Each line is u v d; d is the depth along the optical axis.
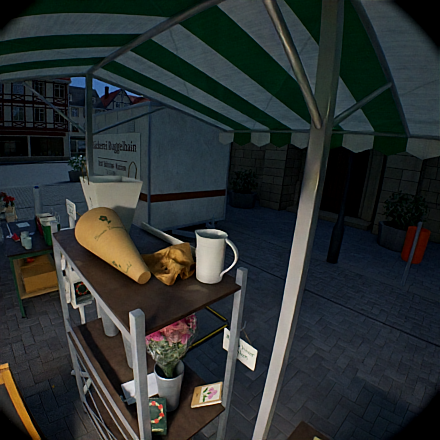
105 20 0.636
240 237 5.915
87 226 0.990
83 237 0.996
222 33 0.749
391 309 3.277
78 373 1.571
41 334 2.407
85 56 0.994
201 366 2.249
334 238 4.669
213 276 0.894
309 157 0.458
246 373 2.198
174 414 1.030
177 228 4.754
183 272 0.971
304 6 0.552
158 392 1.025
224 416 1.096
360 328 2.874
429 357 2.334
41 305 2.870
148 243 1.244
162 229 4.516
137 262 0.876
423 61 0.600
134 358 0.649
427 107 0.855
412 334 2.740
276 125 1.642
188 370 1.281
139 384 0.666
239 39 0.763
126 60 1.082
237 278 0.910
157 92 1.472
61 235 1.259
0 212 6.386
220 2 0.571
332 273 4.346
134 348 0.636
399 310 3.260
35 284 2.715
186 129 4.366
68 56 0.936
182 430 0.960
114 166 5.006
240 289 0.905
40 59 0.881
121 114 4.521
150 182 4.129
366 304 3.397
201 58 0.939
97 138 5.516
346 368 2.267
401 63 0.655
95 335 1.465
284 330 0.552
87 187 1.212
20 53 0.731
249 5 0.596
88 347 1.364
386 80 0.778
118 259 0.891
